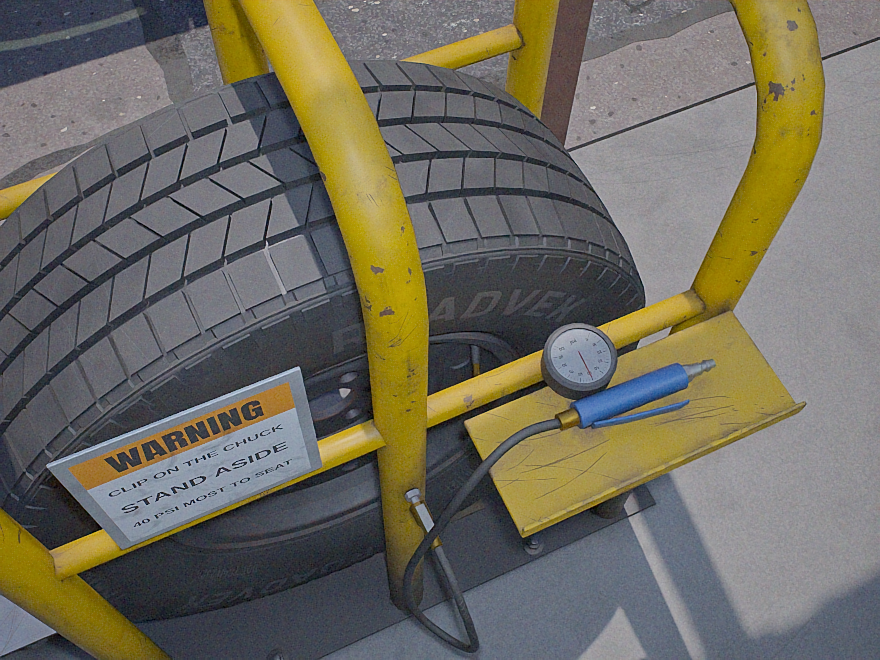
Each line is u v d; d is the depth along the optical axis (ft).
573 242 2.971
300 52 2.094
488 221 2.766
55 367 2.645
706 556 4.769
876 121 6.119
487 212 2.780
